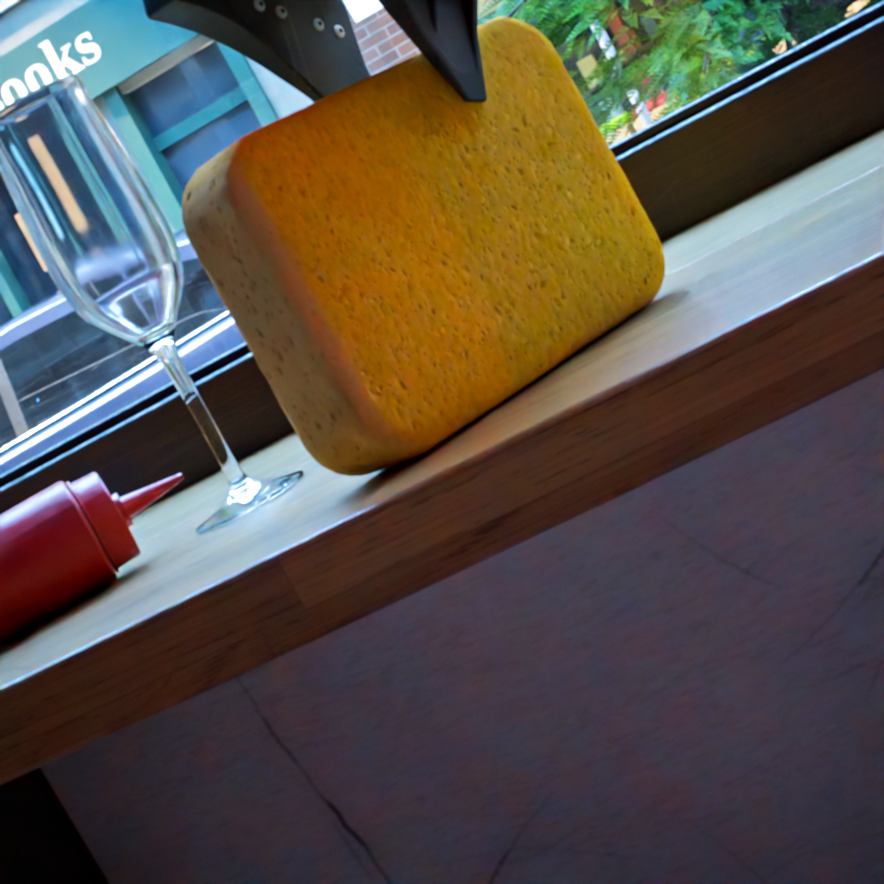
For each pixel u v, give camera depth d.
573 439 0.684
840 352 0.656
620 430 0.679
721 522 0.958
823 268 0.682
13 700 0.760
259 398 1.207
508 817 1.019
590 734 0.998
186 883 1.074
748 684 0.973
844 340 0.655
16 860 1.029
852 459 0.937
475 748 1.015
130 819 1.073
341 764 1.035
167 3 0.792
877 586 0.947
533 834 1.018
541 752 1.007
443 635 1.005
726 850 0.995
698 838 0.997
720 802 0.990
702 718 0.982
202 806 1.061
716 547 0.962
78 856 1.081
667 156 1.117
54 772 1.078
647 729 0.990
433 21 0.799
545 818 1.014
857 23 1.098
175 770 1.060
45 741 0.761
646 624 0.979
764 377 0.664
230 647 0.732
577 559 0.980
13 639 0.906
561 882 1.020
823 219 0.819
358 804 1.038
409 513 0.704
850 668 0.959
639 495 0.965
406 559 0.708
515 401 0.779
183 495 1.181
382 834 1.038
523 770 1.011
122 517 0.905
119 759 1.066
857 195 0.837
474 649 1.003
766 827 0.987
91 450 1.241
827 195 0.900
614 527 0.972
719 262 0.870
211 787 1.057
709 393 0.669
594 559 0.978
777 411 0.665
